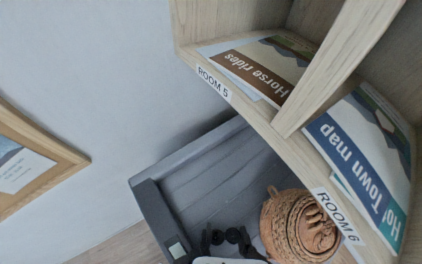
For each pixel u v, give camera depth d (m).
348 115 0.108
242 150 0.312
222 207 0.249
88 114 0.197
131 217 0.886
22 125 0.119
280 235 0.152
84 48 0.130
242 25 0.193
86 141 0.231
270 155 0.307
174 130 0.396
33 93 0.118
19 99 0.108
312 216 0.149
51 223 0.330
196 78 0.292
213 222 0.236
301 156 0.094
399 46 0.100
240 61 0.143
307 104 0.071
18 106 0.111
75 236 0.546
